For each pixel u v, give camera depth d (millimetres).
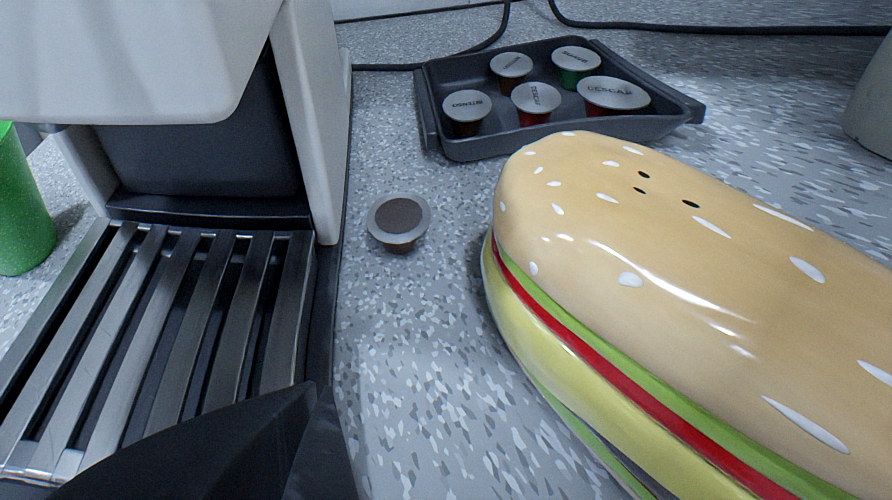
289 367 126
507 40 376
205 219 211
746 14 319
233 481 60
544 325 123
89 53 87
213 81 84
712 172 202
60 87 93
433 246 200
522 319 127
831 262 102
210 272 175
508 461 131
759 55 274
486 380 144
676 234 104
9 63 95
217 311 173
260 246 185
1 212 218
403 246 193
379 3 502
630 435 111
